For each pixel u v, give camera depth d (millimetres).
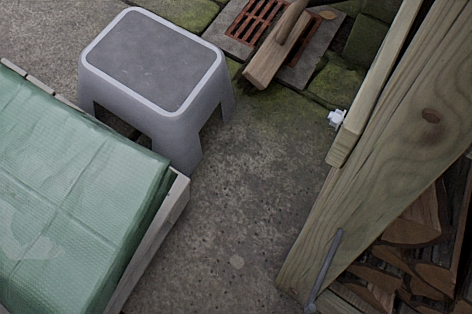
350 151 487
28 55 1373
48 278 721
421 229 608
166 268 978
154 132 1020
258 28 1404
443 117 369
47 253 749
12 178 832
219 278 960
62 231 767
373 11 1142
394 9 1094
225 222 1031
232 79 1229
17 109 925
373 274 736
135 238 794
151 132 1028
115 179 803
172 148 1025
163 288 954
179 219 1041
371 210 527
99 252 740
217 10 1452
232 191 1076
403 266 681
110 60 1073
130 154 829
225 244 1002
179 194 957
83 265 734
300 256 751
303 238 696
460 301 638
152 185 791
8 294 737
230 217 1038
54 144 865
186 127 997
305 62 1295
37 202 803
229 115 1194
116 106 1063
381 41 1174
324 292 850
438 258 604
